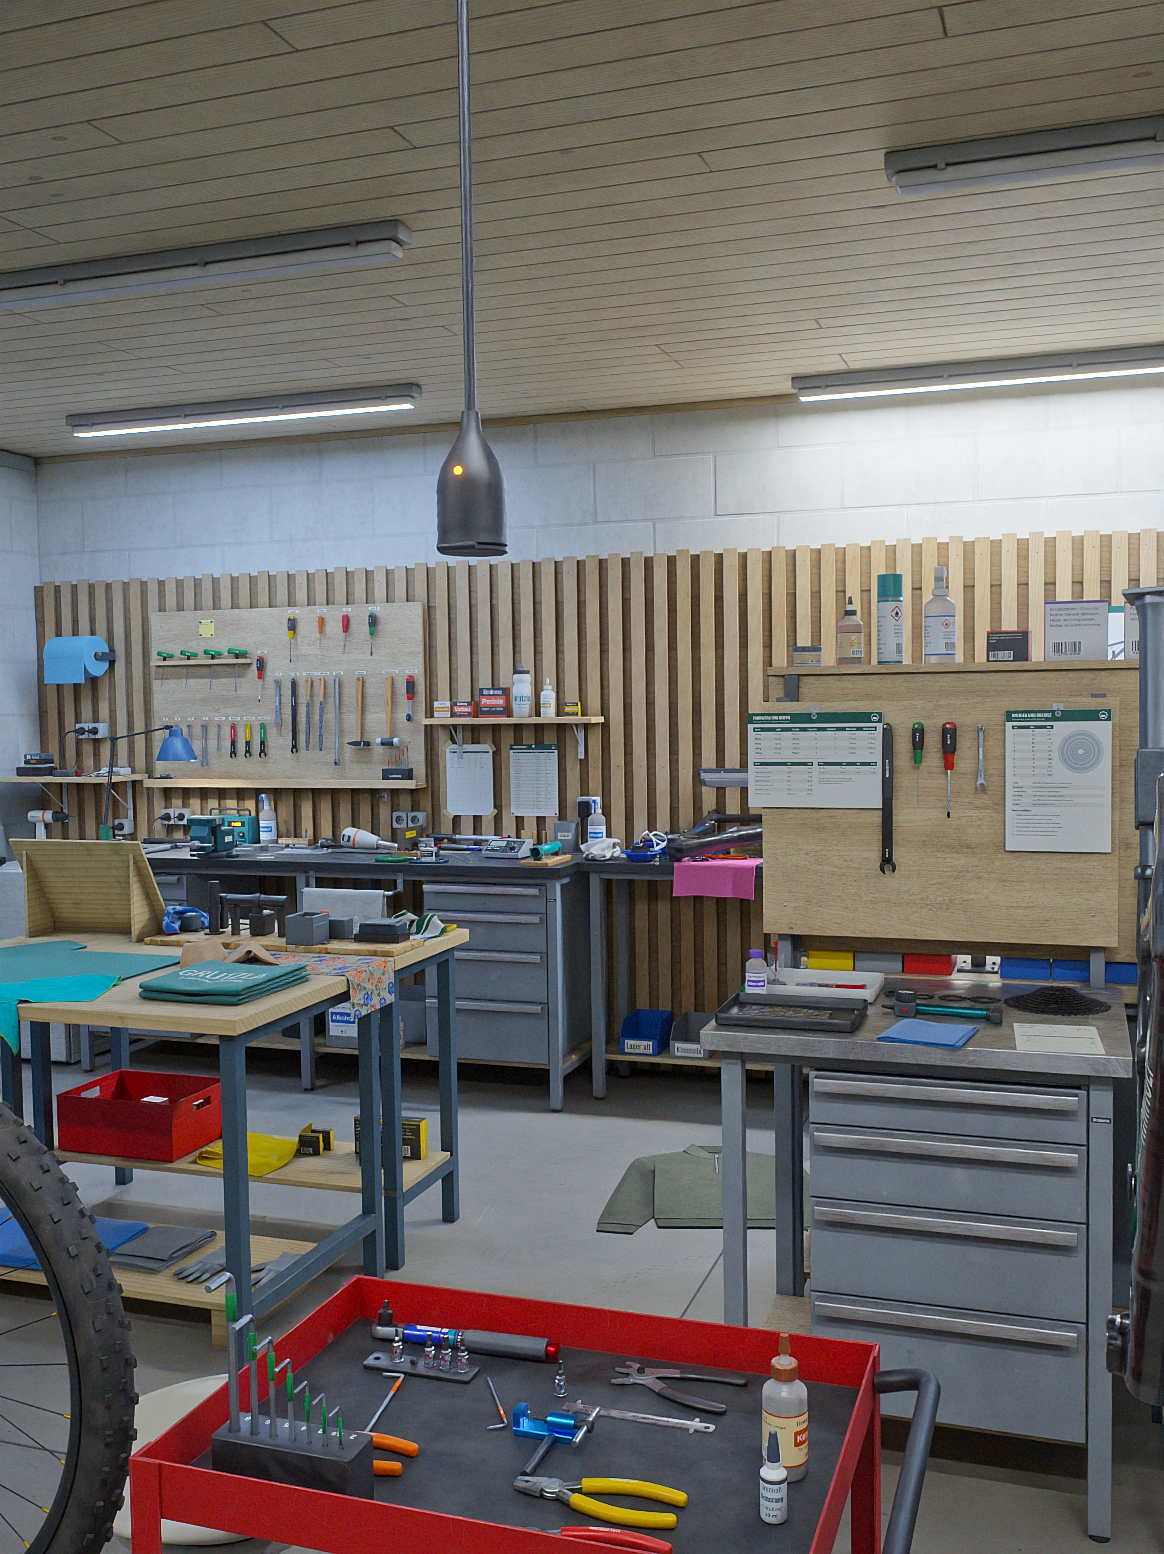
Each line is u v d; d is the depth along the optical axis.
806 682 3.265
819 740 3.143
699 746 5.703
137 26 2.458
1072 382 5.212
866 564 5.447
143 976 3.557
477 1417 1.483
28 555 6.668
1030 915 3.031
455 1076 4.207
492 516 0.962
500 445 5.948
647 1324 1.610
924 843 3.095
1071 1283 2.565
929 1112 2.630
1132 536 5.136
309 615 6.177
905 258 3.834
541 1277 3.797
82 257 3.719
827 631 5.494
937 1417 2.657
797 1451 1.350
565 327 4.493
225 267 3.623
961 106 2.845
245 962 3.720
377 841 5.822
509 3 2.397
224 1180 3.131
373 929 3.909
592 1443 1.428
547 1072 5.880
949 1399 2.648
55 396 5.381
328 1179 3.948
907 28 2.508
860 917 3.148
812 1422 1.463
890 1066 2.654
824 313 4.375
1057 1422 2.587
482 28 2.485
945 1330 2.609
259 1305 3.200
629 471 5.774
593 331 4.551
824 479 5.522
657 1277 3.785
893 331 4.605
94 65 2.606
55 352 4.713
